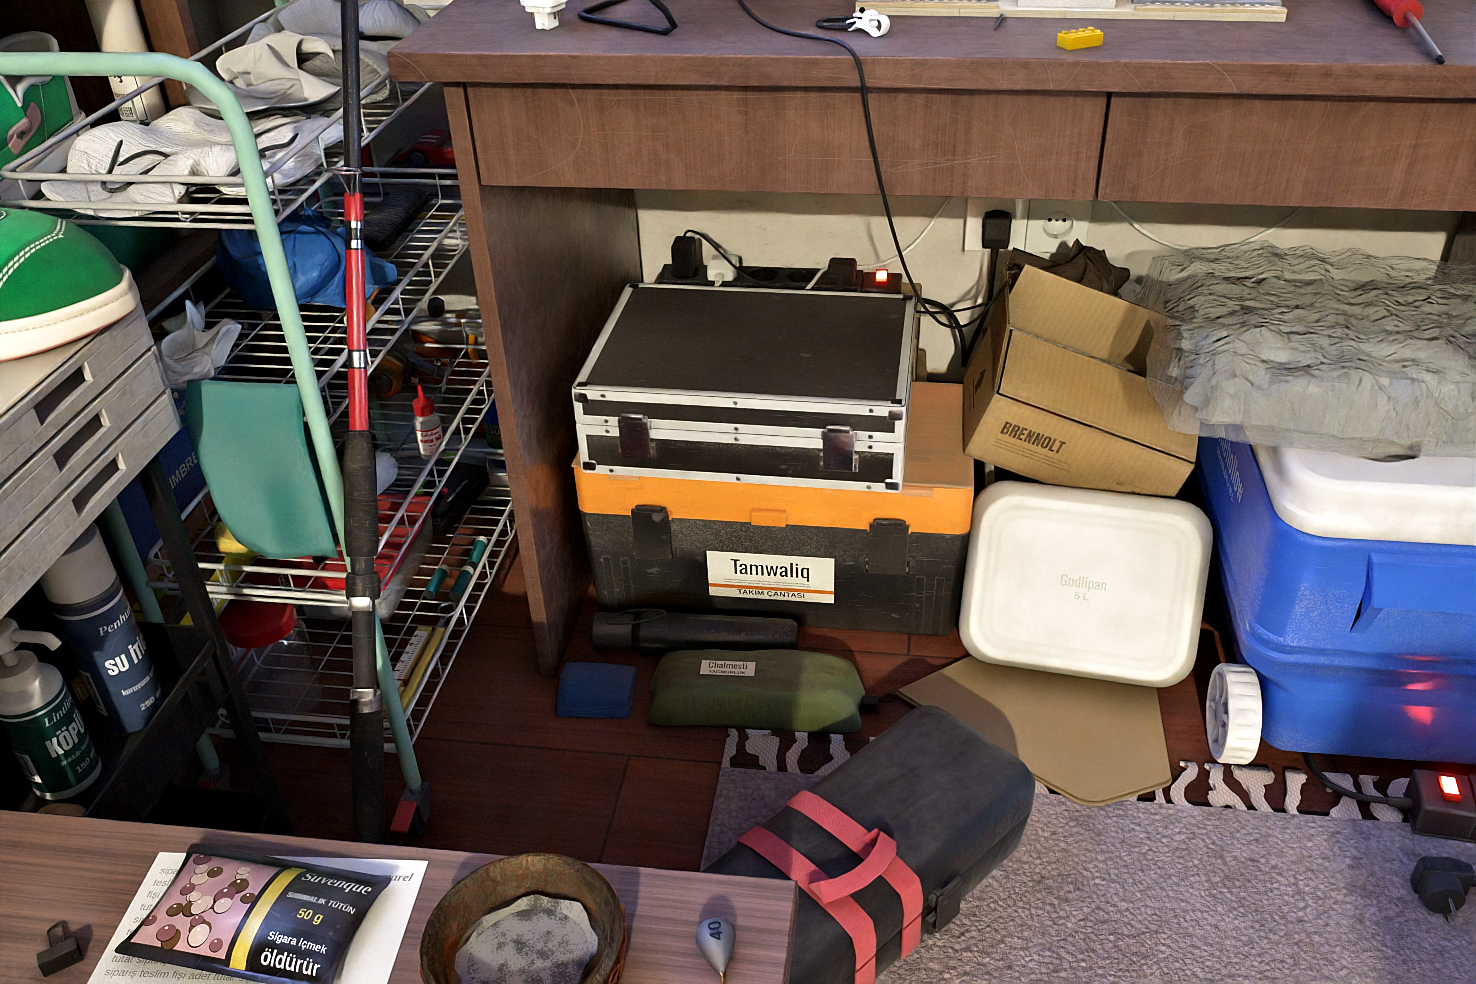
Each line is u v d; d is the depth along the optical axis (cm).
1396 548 112.4
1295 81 93.3
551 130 107.9
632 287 154.4
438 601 144.3
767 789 130.3
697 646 145.3
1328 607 117.4
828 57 97.1
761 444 134.8
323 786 133.2
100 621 98.1
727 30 103.8
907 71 96.9
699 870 122.9
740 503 141.7
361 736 105.2
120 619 99.6
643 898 70.3
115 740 104.3
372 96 115.3
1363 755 127.9
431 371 146.8
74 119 114.9
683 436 135.7
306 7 125.3
